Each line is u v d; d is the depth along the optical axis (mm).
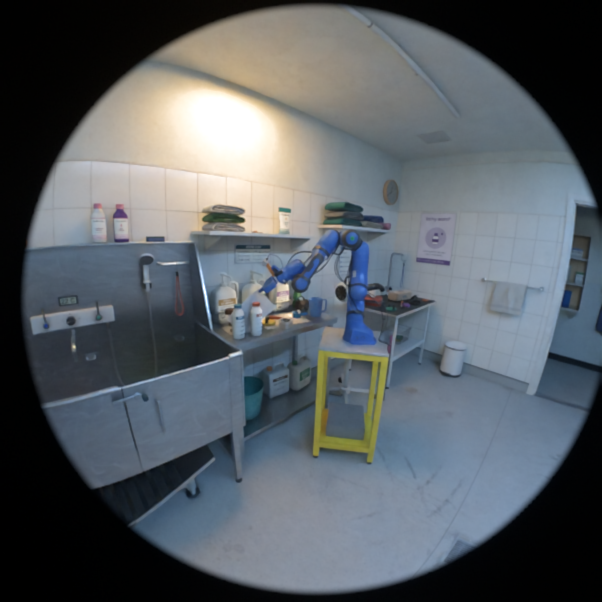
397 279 3491
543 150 2106
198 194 1589
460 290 2928
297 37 1114
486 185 2564
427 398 2465
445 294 3060
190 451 1271
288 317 1941
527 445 1780
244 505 1341
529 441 1821
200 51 1181
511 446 1792
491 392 2559
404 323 3503
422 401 2416
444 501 1384
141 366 1523
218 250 1765
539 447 1737
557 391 2511
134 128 1246
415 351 3438
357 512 1335
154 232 1455
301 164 2109
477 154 2568
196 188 1572
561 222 2123
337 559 1071
